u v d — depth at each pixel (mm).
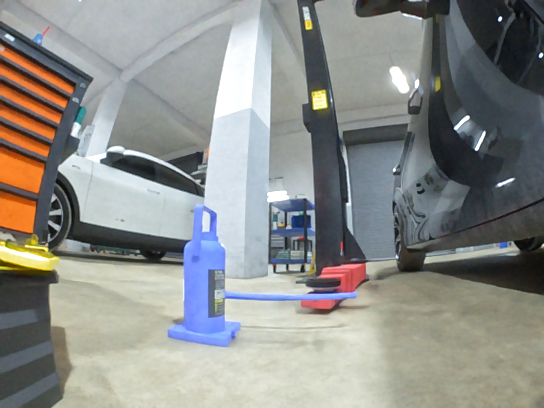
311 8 2322
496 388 106
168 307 648
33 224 540
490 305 396
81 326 314
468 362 194
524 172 246
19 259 99
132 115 6829
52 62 542
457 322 368
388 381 220
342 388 224
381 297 834
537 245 1221
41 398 67
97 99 5229
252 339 435
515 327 218
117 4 2726
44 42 2434
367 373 255
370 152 6550
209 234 481
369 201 6258
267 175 2426
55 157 639
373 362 288
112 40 3627
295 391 227
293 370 291
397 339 367
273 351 370
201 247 443
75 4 2212
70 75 653
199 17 3613
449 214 706
